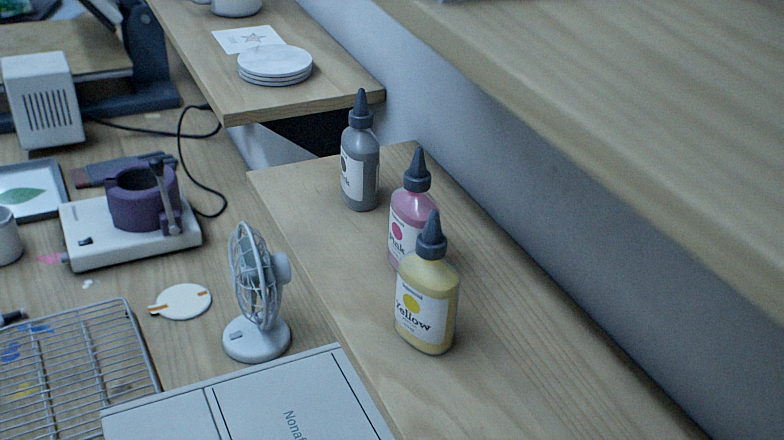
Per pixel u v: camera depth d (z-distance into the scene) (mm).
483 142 832
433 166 929
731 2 442
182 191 1687
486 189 848
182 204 1641
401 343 679
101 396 1228
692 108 329
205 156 1904
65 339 1324
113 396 1226
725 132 312
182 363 1334
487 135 822
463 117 860
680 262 599
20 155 1871
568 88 340
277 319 1402
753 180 282
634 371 663
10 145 1907
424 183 702
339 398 1033
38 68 1766
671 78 353
